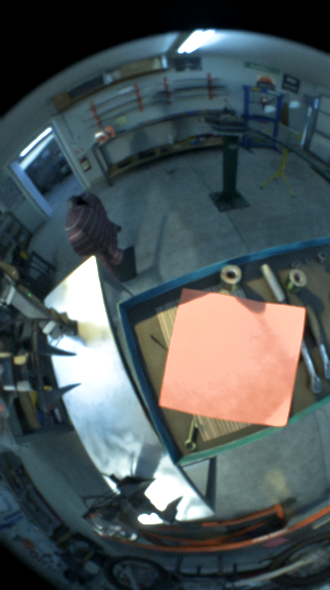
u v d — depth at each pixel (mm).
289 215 1494
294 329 463
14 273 245
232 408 455
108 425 511
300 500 1025
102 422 513
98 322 572
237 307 498
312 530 518
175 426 452
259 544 536
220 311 498
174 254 1435
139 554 454
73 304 589
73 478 1080
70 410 519
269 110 916
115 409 521
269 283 491
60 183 2112
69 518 801
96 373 542
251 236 1448
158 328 497
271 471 1122
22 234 1410
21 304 301
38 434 639
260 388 462
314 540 373
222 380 468
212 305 501
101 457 487
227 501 1076
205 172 1648
